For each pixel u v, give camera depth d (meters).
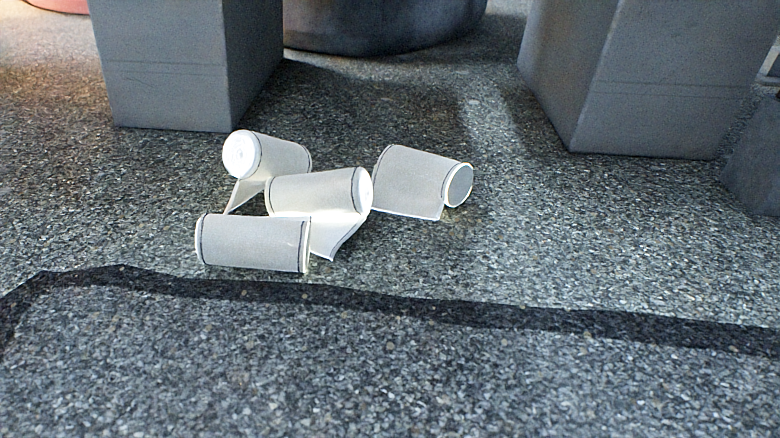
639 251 0.522
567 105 0.724
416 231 0.551
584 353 0.408
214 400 0.370
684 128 0.665
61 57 1.087
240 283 0.476
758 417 0.360
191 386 0.381
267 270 0.495
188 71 0.711
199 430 0.350
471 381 0.385
